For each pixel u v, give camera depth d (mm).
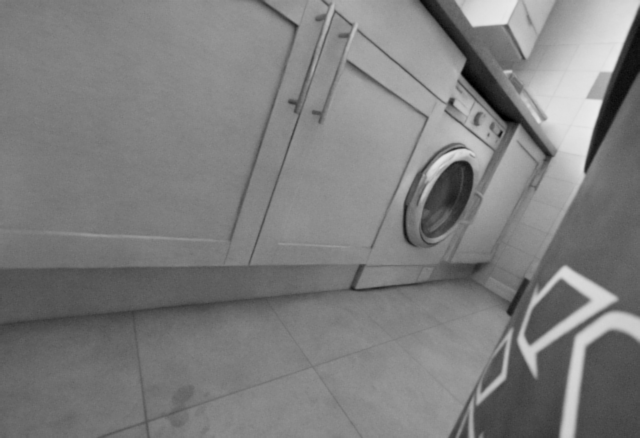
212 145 511
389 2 607
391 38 647
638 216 94
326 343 725
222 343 605
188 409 454
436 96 828
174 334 583
